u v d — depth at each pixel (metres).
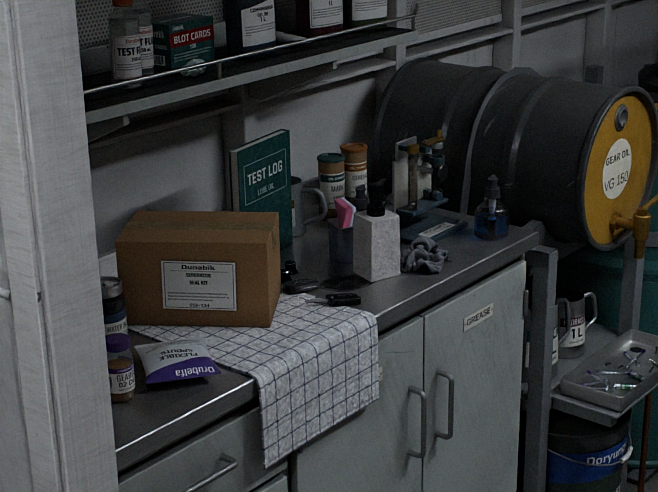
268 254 2.065
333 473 2.179
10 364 1.433
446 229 2.553
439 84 2.855
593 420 2.715
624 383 2.810
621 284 3.033
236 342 2.049
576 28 3.770
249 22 2.263
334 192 2.628
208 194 2.636
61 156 1.317
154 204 2.516
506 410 2.654
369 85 3.004
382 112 2.900
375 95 3.032
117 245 2.069
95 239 1.381
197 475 1.886
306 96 2.824
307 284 2.256
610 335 3.086
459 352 2.440
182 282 2.081
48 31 1.269
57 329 1.365
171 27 2.182
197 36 2.242
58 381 1.383
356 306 2.198
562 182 2.608
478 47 3.355
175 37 2.196
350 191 2.712
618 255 3.134
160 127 2.393
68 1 1.281
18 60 1.258
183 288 2.085
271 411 1.960
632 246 2.981
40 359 1.372
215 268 2.067
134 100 1.991
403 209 2.524
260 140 2.369
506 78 2.792
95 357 1.420
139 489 1.790
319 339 2.051
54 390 1.388
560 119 2.629
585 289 3.217
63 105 1.305
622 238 2.794
